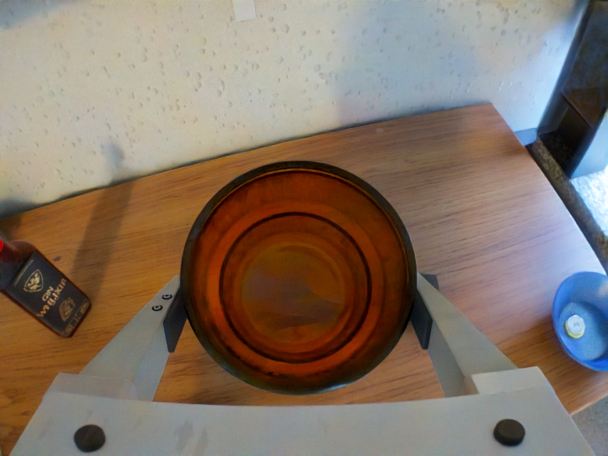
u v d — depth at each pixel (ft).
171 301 0.460
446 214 1.601
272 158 1.799
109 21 1.242
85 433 0.220
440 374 0.400
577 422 3.354
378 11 1.489
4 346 1.361
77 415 0.240
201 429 0.241
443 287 1.436
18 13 1.095
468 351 0.372
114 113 1.545
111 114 1.544
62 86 1.373
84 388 0.306
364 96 1.827
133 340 0.386
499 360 0.356
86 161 1.689
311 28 1.488
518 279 1.432
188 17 1.323
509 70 1.889
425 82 1.841
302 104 1.779
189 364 1.327
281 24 1.444
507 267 1.461
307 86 1.707
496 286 1.424
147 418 0.245
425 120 1.889
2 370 1.307
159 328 0.413
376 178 1.713
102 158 1.704
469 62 1.797
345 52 1.613
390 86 1.814
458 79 1.870
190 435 0.235
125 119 1.585
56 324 1.278
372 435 0.238
